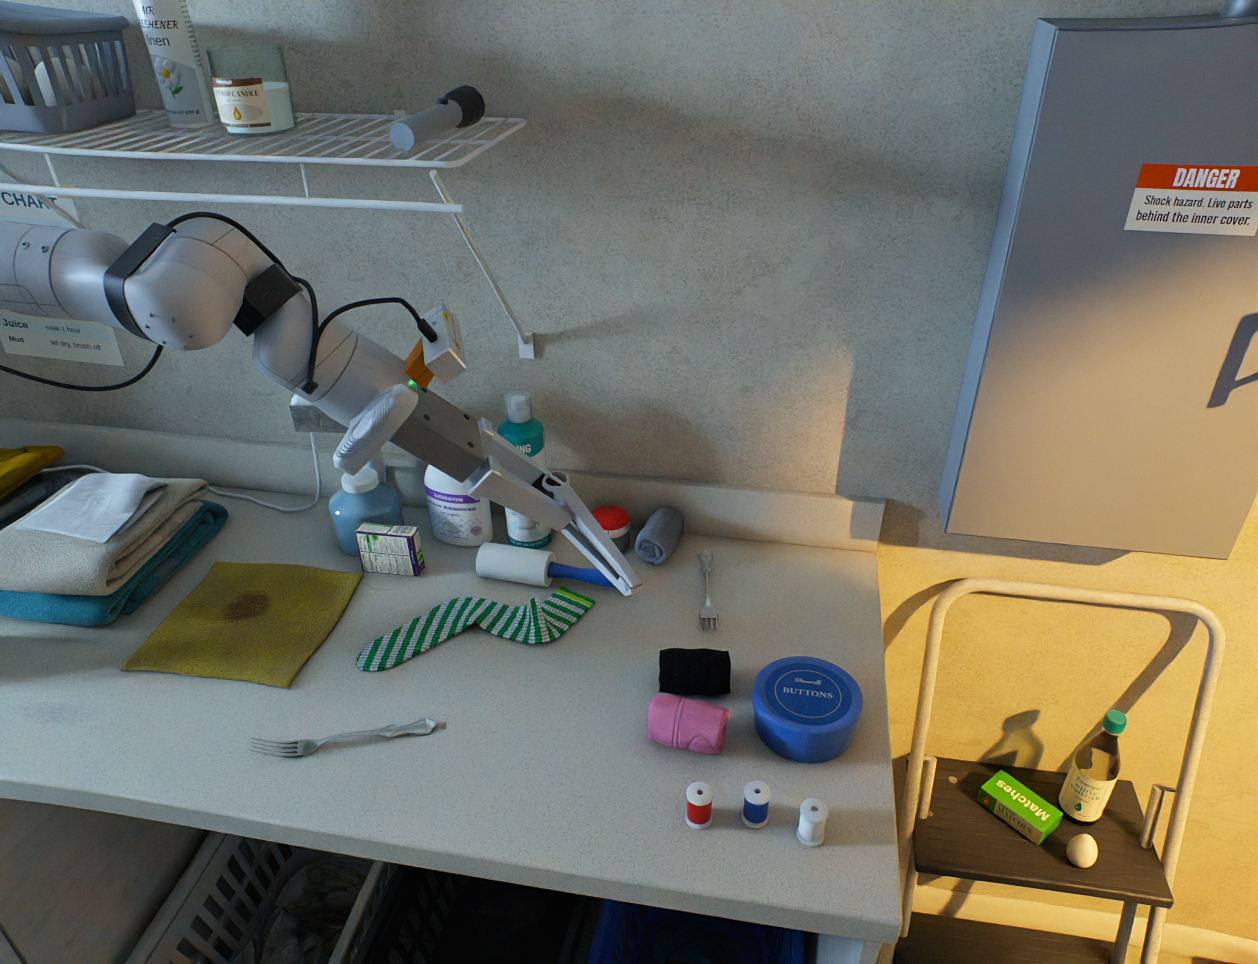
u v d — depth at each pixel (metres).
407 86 1.102
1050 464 1.117
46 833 1.286
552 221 1.162
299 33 1.089
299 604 1.224
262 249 0.700
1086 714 1.451
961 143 1.027
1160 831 1.565
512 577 1.249
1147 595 1.292
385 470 1.406
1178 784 1.346
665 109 1.064
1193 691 1.388
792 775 0.981
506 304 1.151
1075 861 1.354
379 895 1.821
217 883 1.714
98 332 1.385
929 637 1.355
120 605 1.195
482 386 1.316
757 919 0.868
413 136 0.922
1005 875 1.359
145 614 1.211
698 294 1.180
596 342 1.244
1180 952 1.716
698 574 1.286
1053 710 1.458
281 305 0.692
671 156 1.092
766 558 1.320
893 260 1.113
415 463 1.392
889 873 0.879
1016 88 0.987
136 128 1.193
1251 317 0.979
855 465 1.278
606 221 1.149
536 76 1.069
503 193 1.154
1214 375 1.020
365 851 0.925
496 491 0.804
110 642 1.162
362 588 1.260
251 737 1.026
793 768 0.989
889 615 1.412
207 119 1.059
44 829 1.282
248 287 0.681
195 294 0.633
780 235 1.120
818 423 1.252
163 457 1.477
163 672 1.116
